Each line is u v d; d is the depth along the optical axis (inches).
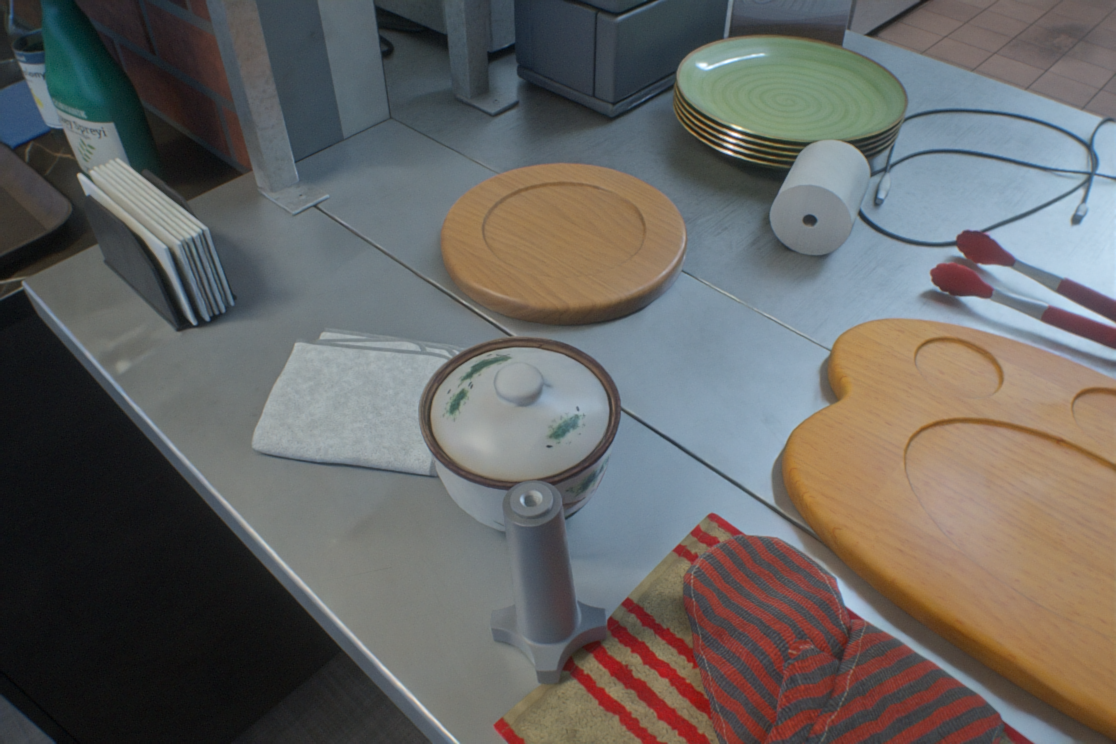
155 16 30.97
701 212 29.76
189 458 21.81
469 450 17.80
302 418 22.31
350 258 27.87
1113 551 18.98
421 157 32.41
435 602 18.88
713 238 28.66
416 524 20.38
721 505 20.78
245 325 25.51
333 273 27.31
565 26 33.15
